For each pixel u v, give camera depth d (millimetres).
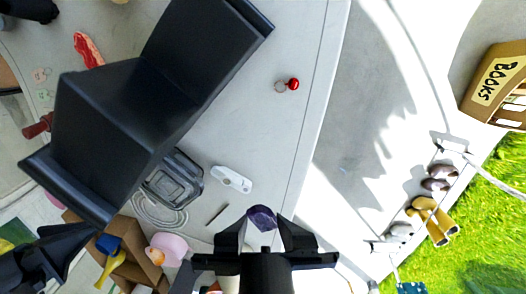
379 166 1171
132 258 698
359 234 1544
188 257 618
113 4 245
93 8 248
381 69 875
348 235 1564
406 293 1081
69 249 196
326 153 1172
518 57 606
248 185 383
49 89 339
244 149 361
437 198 1248
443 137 997
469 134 949
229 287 428
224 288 430
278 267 169
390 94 931
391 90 920
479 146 973
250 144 354
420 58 805
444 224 1014
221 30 161
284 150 351
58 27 266
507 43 638
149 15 254
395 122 1006
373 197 1311
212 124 341
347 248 1667
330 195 1346
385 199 1309
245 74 289
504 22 642
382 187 1255
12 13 209
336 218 1465
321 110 304
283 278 160
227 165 386
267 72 284
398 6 703
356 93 959
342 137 1102
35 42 283
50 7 237
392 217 1399
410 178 1187
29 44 286
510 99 651
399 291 1108
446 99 878
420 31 737
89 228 225
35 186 1101
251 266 173
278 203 424
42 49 290
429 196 1247
